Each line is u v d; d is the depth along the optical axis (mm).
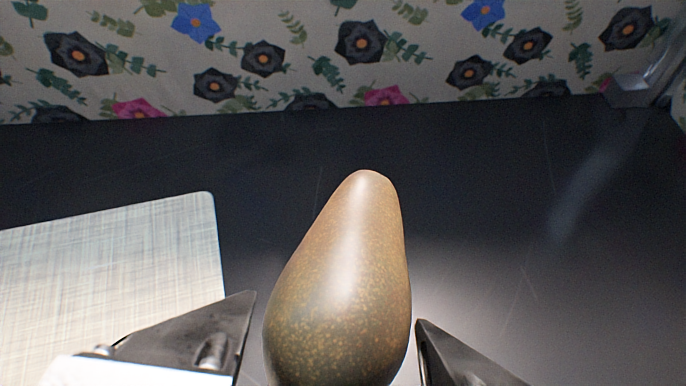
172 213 562
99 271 513
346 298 166
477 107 686
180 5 540
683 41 598
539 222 559
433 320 482
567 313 487
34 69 593
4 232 545
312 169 610
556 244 540
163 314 483
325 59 616
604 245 539
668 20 615
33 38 559
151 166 612
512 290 503
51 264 519
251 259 526
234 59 604
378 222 199
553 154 628
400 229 209
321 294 168
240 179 599
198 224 552
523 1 574
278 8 553
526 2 575
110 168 609
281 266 520
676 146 638
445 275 514
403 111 680
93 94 631
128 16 546
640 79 670
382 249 188
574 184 596
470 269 519
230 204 574
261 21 565
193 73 616
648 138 647
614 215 566
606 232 550
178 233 544
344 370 161
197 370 119
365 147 635
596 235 548
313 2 551
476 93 687
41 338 467
